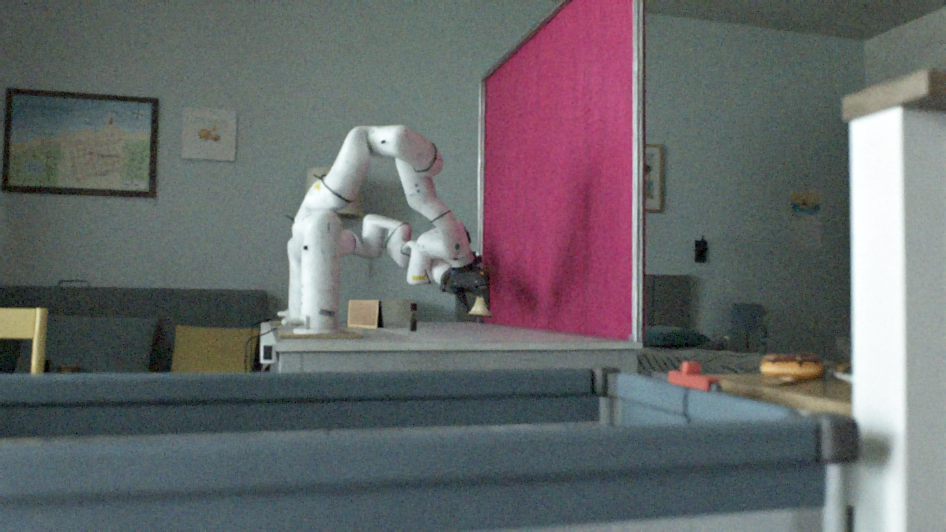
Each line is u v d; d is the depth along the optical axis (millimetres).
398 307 4032
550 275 2532
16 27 3812
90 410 1221
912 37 4774
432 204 2148
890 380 885
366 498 723
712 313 4777
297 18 4183
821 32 5024
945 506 875
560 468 762
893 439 878
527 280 2730
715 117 4841
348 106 4236
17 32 3813
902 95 863
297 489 699
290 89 4157
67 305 3646
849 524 2501
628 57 2020
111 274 3884
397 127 1981
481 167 3296
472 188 4403
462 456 736
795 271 4949
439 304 4325
